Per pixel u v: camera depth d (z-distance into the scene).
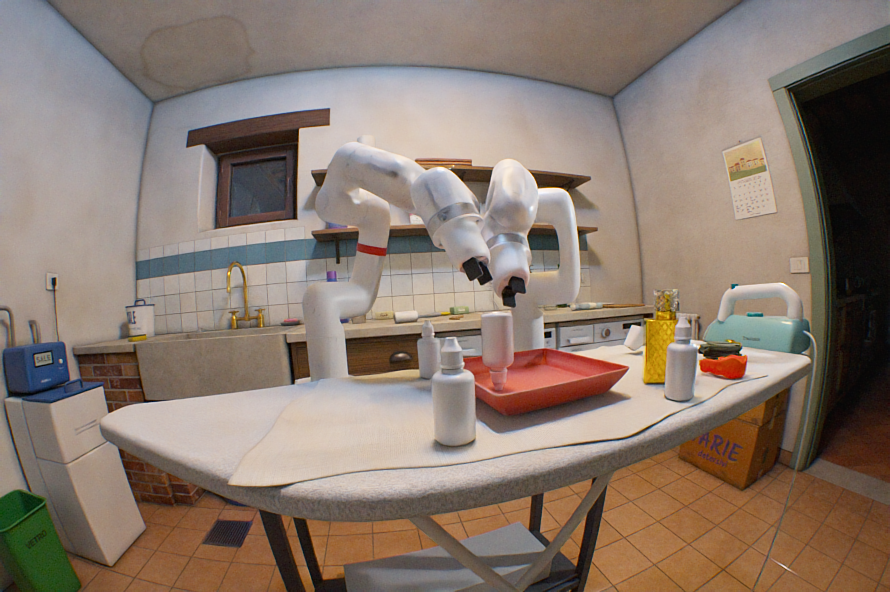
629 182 2.237
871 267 1.816
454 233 0.415
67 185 1.021
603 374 0.314
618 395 0.338
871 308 1.308
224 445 0.267
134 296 1.732
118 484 0.951
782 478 0.906
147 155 1.702
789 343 0.361
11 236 0.690
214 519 1.245
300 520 0.779
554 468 0.220
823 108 1.318
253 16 1.209
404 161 0.479
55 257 1.000
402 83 1.947
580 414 0.301
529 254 0.492
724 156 1.317
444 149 2.014
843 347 1.168
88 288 1.274
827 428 1.048
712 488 1.097
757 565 0.558
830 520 0.492
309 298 0.623
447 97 1.997
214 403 0.401
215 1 1.003
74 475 0.711
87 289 1.265
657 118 1.778
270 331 1.744
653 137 1.875
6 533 0.327
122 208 1.548
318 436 0.296
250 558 1.020
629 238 2.252
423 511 0.205
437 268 2.043
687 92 1.432
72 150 0.999
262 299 1.899
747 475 0.972
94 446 0.866
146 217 1.738
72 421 0.772
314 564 0.790
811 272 0.884
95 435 0.887
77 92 0.899
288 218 2.092
